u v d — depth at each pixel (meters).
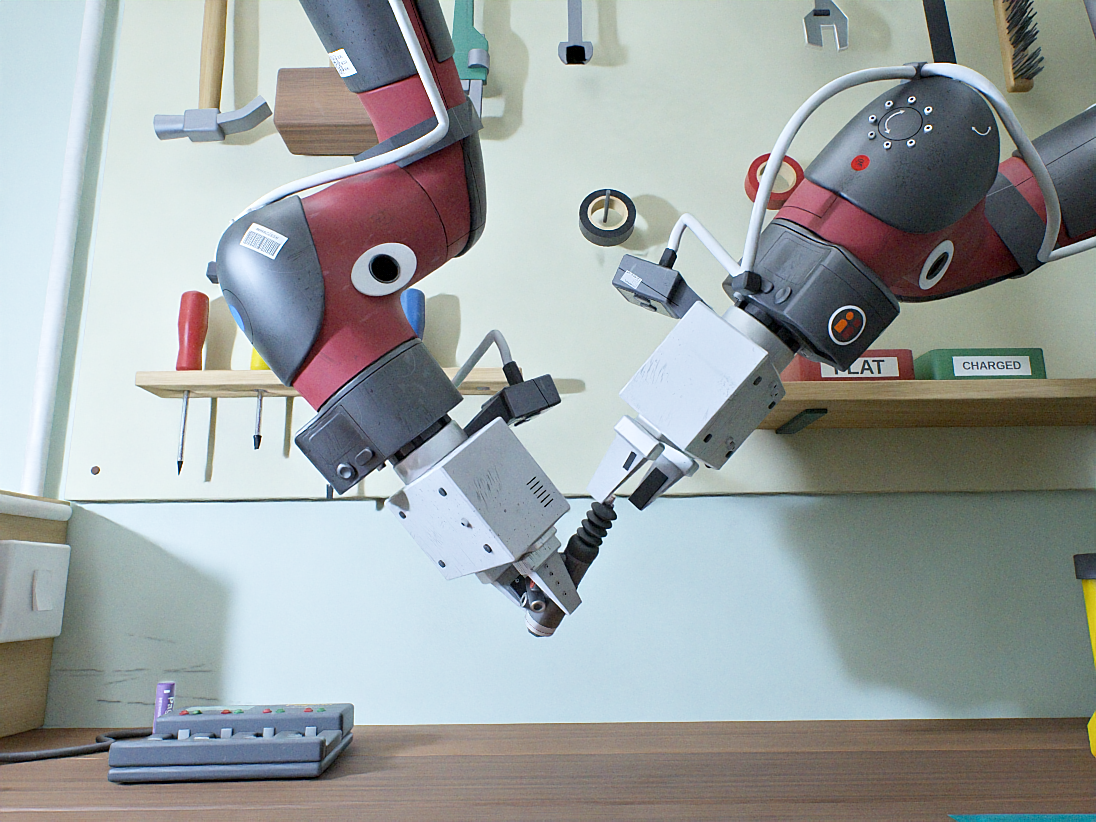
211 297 0.856
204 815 0.468
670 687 0.786
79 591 0.807
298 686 0.787
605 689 0.785
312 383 0.494
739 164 0.889
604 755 0.618
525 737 0.699
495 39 0.924
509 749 0.648
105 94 0.931
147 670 0.791
